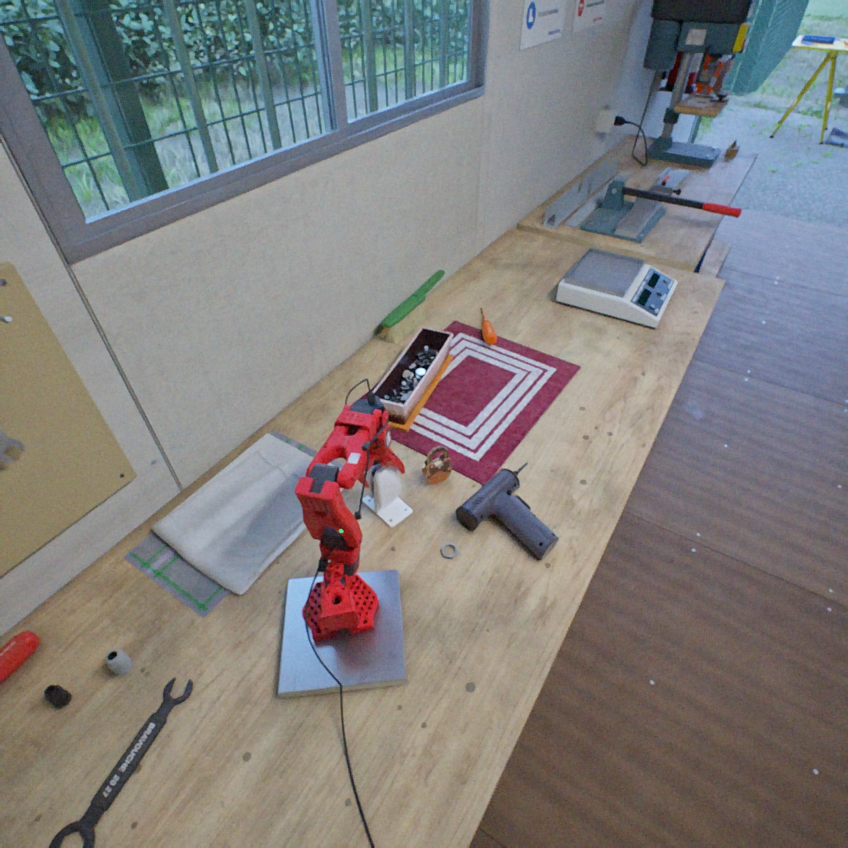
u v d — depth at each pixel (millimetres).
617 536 1954
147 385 825
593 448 1038
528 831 1311
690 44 2088
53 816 604
